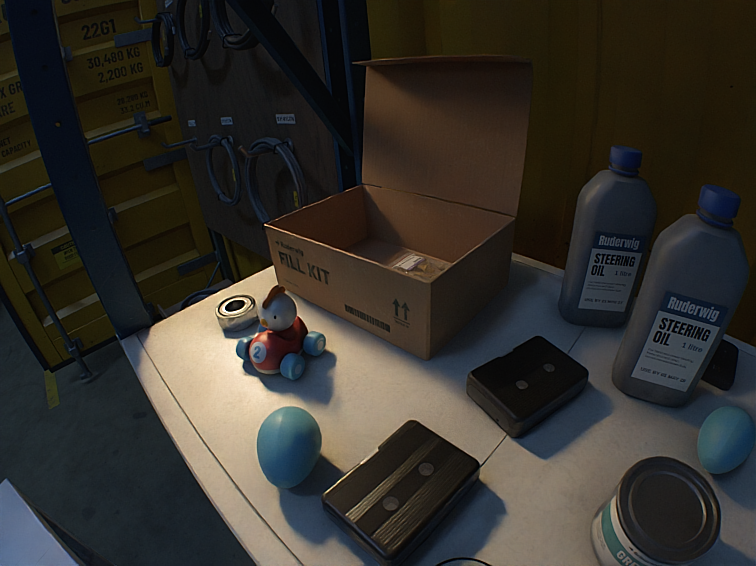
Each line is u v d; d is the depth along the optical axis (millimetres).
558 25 487
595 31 435
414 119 566
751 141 339
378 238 726
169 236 1937
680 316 285
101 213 454
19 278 1440
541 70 562
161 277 1964
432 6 618
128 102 1511
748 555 183
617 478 285
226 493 320
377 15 712
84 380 1832
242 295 565
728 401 319
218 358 484
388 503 287
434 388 410
